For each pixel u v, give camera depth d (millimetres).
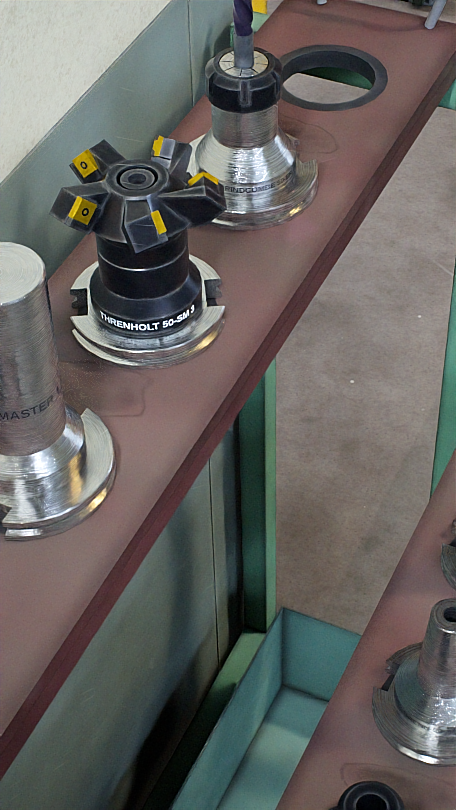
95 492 834
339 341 2681
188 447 877
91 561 819
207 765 1564
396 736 1067
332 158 1069
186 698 1736
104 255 900
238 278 981
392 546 2353
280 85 981
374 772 1066
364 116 1104
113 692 1502
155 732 1666
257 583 1759
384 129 1092
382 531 2375
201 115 1109
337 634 1648
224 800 1659
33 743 1347
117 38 1097
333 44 1172
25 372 777
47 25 999
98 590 807
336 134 1089
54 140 1055
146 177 882
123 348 913
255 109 976
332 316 2728
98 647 1426
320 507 2412
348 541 2362
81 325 929
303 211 1026
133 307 912
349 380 2612
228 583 1755
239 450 1646
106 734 1519
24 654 778
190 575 1617
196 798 1563
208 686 1804
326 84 3246
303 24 1193
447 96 1203
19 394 786
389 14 1201
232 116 984
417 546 1207
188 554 1590
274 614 1828
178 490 876
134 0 1104
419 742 1063
